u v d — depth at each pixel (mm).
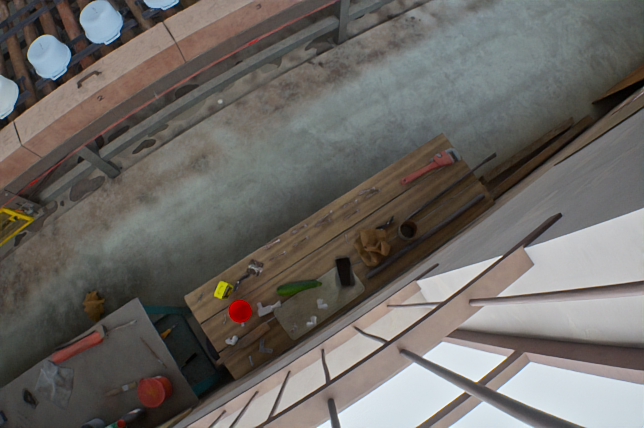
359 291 1778
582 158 1009
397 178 1896
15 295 2592
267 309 1729
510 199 1608
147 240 2704
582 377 426
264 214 2757
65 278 2632
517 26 3161
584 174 696
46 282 2621
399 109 2944
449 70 3032
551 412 407
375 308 1041
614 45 3172
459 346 895
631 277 322
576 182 679
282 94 2955
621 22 3246
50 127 1875
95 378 1701
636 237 294
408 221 1788
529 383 510
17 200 2155
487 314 722
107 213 2740
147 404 1576
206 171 2817
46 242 2685
